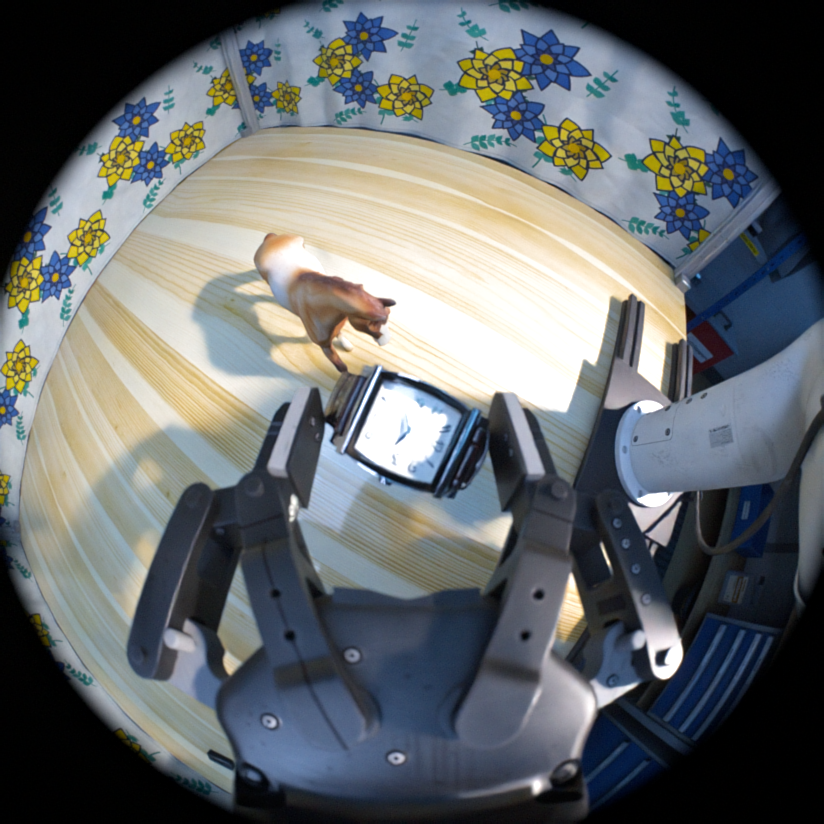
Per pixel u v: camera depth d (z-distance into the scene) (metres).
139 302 0.342
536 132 0.333
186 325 0.331
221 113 0.357
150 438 0.294
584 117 0.249
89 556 0.238
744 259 0.536
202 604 0.053
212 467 0.292
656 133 0.185
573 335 0.345
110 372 0.311
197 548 0.056
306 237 0.367
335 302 0.181
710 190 0.199
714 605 0.731
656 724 0.405
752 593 0.529
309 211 0.382
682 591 0.940
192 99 0.237
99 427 0.290
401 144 0.443
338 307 0.183
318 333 0.223
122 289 0.350
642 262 0.397
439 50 0.212
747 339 0.814
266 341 0.327
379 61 0.261
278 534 0.060
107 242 0.337
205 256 0.361
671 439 0.202
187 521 0.058
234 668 0.233
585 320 0.352
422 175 0.411
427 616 0.051
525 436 0.087
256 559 0.051
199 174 0.437
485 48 0.183
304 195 0.393
